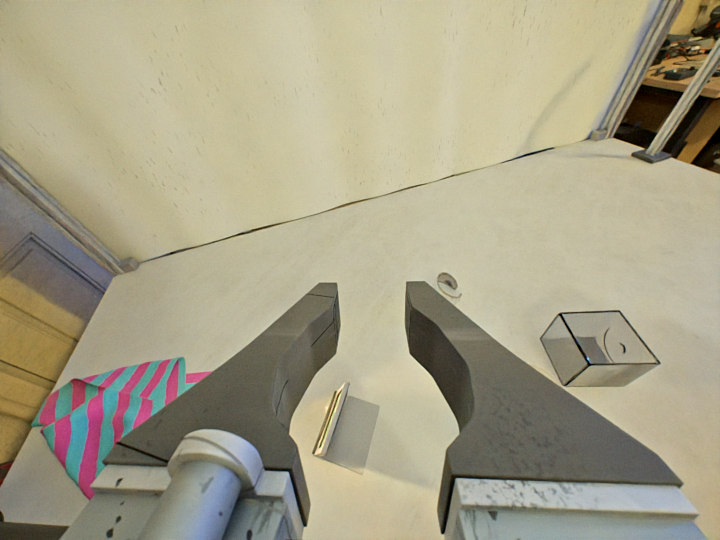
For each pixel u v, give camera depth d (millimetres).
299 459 59
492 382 70
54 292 922
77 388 478
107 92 484
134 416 420
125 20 437
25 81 451
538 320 450
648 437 324
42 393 794
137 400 446
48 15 408
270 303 558
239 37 482
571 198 662
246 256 679
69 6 409
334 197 762
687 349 386
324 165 689
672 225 555
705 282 455
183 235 712
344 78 575
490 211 670
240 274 634
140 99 505
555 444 55
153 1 432
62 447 399
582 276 498
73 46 436
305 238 698
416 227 666
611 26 648
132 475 54
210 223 709
